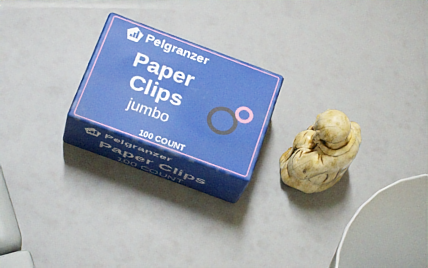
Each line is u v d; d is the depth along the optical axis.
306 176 0.460
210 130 0.447
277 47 0.500
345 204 0.478
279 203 0.472
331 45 0.506
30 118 0.465
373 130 0.494
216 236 0.461
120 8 0.493
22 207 0.450
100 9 0.490
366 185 0.483
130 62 0.452
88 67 0.448
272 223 0.468
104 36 0.454
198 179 0.455
